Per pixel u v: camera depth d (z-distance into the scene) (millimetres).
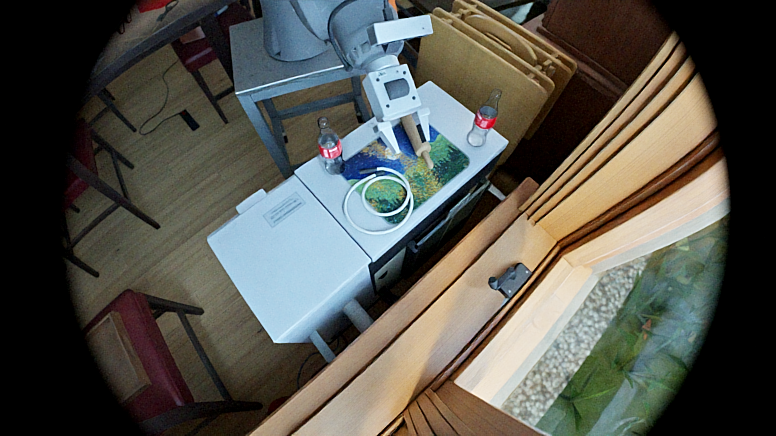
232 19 1320
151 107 1674
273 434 539
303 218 684
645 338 1192
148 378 690
